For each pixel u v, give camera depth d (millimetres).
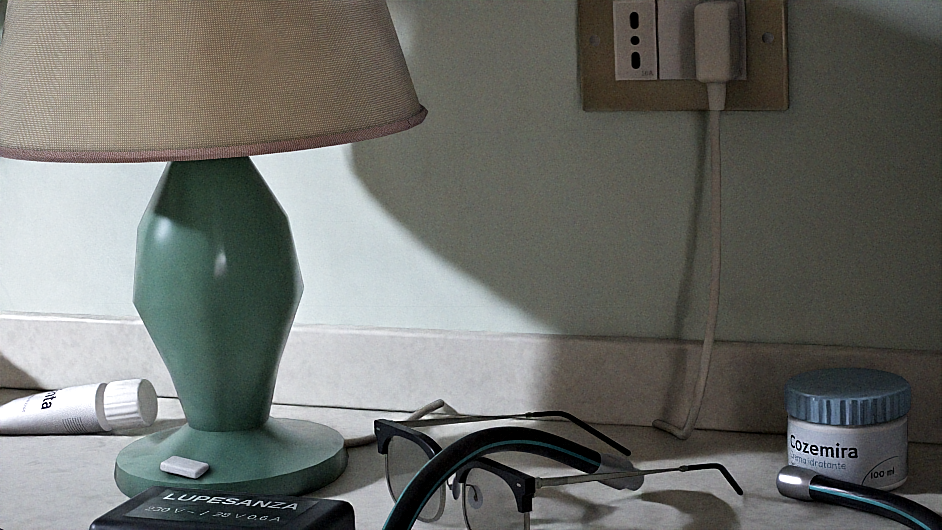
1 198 1266
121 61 925
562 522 961
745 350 1084
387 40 997
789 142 1067
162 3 924
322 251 1187
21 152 947
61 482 1068
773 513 958
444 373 1155
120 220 1236
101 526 885
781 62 1053
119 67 925
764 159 1074
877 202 1056
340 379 1182
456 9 1123
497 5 1113
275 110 931
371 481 1042
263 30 932
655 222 1105
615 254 1118
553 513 975
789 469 975
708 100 1051
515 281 1144
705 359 1045
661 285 1111
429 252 1161
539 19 1106
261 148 923
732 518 954
